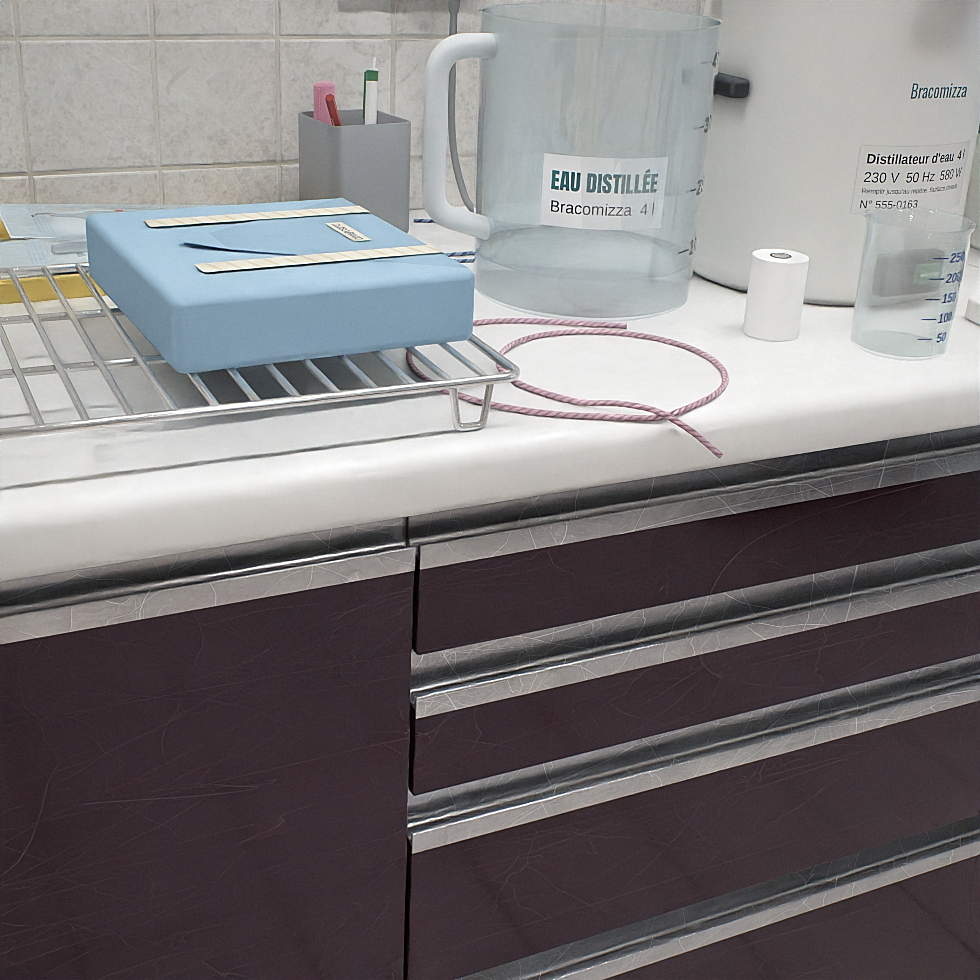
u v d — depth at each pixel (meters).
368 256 0.823
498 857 0.933
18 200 1.147
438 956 0.945
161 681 0.764
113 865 0.798
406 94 1.260
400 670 0.834
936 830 1.176
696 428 0.836
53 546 0.683
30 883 0.778
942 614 1.038
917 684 1.086
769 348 0.960
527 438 0.790
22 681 0.726
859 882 1.124
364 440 0.770
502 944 0.968
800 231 1.040
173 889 0.823
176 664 0.763
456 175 1.269
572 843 0.959
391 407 0.820
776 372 0.912
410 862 0.901
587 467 0.810
